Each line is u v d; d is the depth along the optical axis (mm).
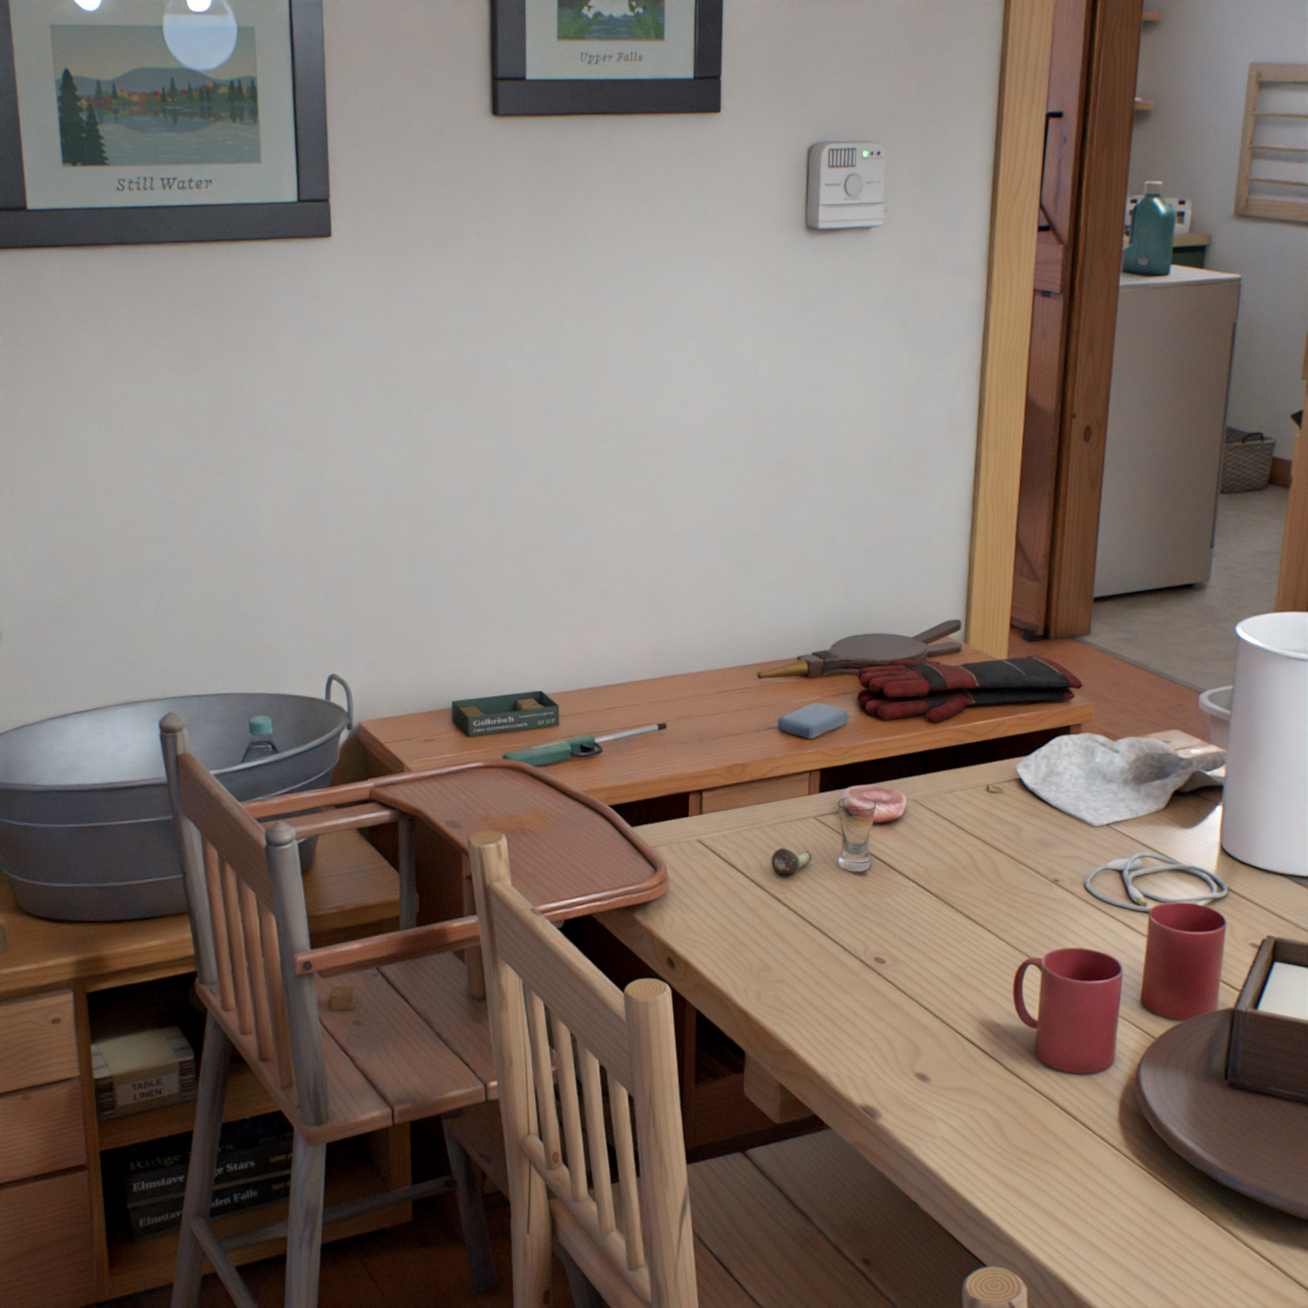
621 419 3338
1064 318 5972
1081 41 5733
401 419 3168
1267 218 8252
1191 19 8496
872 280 3476
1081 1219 1803
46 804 2727
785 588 3576
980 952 2319
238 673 3167
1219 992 2228
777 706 3344
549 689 3422
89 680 3065
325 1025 2539
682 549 3460
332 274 3054
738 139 3289
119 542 3025
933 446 3630
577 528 3359
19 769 2924
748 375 3421
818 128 3348
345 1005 2570
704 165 3275
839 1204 2404
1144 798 2769
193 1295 2776
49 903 2810
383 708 3295
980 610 3758
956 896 2467
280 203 2968
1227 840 2588
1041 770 2814
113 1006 3094
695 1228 2357
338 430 3127
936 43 3402
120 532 3022
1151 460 6603
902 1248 2319
